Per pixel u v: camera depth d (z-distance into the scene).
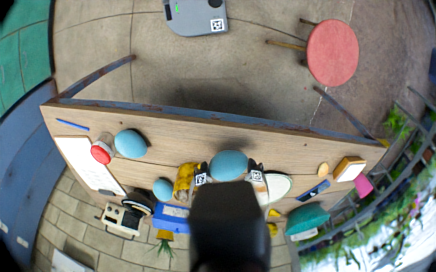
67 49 0.660
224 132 0.323
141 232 0.947
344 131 1.336
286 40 0.825
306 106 1.135
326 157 0.401
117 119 0.287
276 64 0.929
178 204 0.523
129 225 0.511
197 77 0.969
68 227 0.664
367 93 1.049
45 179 0.691
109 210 0.493
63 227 0.631
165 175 0.409
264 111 1.153
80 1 0.456
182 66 0.915
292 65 0.931
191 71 0.941
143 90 0.991
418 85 0.871
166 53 0.851
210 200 0.083
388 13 0.483
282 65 0.933
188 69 0.931
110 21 0.645
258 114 1.168
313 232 0.689
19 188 0.309
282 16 0.726
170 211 0.496
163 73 0.932
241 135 0.330
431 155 0.384
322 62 0.487
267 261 0.066
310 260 1.696
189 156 0.363
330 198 0.624
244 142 0.343
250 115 1.170
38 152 0.631
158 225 0.495
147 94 1.013
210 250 0.063
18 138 0.373
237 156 0.275
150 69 0.904
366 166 0.483
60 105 0.253
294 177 0.449
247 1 0.676
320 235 3.786
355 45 0.421
